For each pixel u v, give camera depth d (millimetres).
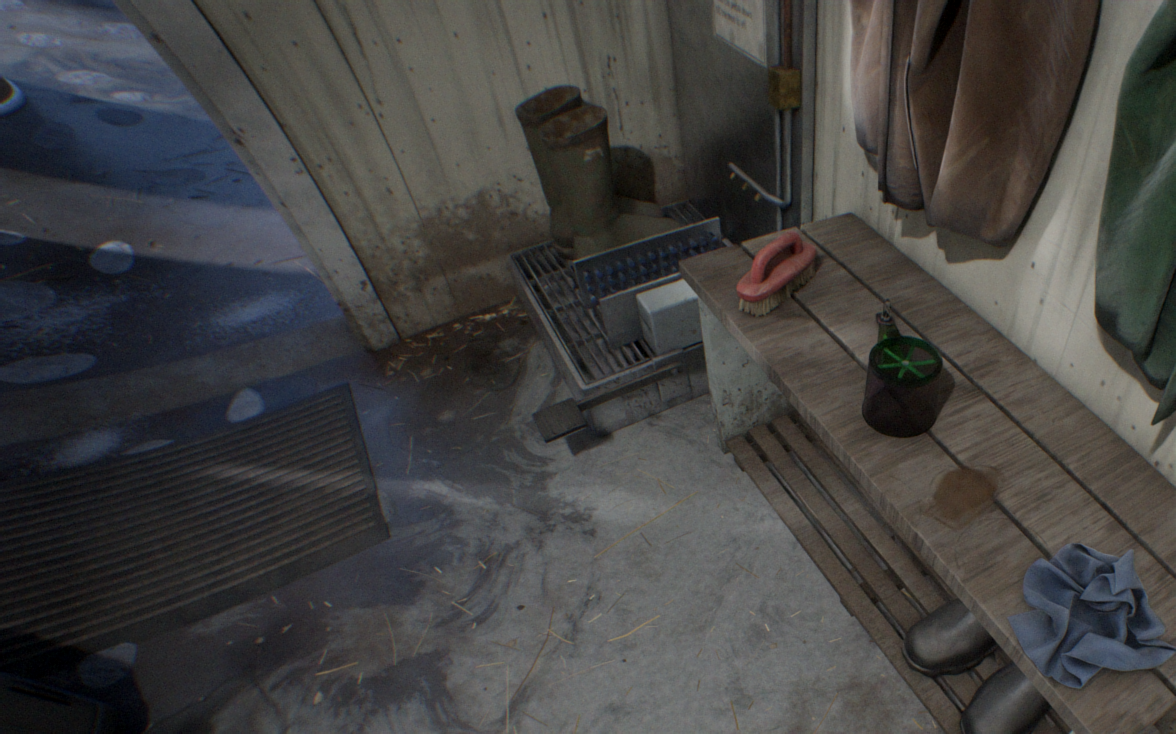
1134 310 778
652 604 1297
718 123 1529
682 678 1218
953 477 927
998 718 1100
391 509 1358
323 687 1125
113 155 2074
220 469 1371
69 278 1700
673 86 1639
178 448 1394
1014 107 839
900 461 936
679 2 1417
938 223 955
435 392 1569
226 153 2166
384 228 1467
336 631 1190
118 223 1866
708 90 1495
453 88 1358
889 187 1014
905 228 1201
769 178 1452
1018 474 942
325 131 1280
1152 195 690
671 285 1433
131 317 1637
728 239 1812
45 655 1104
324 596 1228
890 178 1000
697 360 1536
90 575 1198
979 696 1130
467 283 1686
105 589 1184
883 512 1415
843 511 1416
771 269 1088
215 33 1114
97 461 1358
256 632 1169
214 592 1200
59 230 1814
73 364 1516
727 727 1175
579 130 1394
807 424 1538
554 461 1475
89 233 1823
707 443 1541
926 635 1178
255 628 1174
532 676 1188
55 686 1080
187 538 1263
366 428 1485
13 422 1396
